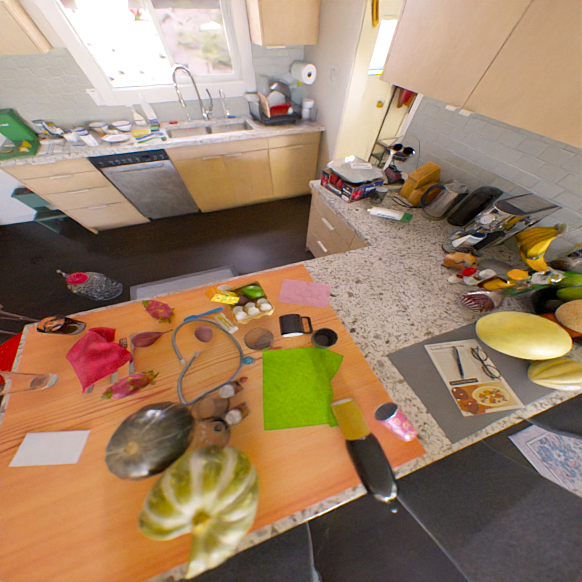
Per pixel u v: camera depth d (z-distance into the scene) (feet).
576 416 2.499
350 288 2.820
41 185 5.613
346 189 3.790
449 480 2.155
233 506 1.294
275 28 4.753
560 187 2.543
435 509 1.882
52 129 5.454
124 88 5.534
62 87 5.162
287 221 8.008
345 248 4.389
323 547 3.295
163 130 6.004
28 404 1.997
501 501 1.805
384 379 2.155
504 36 1.839
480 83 2.102
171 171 6.276
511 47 1.829
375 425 1.917
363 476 1.533
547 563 1.358
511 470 2.032
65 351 2.293
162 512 1.207
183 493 1.257
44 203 6.890
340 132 5.832
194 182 6.814
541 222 2.820
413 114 3.768
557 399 2.059
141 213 7.353
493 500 1.835
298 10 4.610
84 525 1.547
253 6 4.562
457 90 2.292
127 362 2.229
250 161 6.719
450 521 1.748
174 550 1.480
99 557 1.460
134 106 5.861
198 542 1.212
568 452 3.991
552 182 2.582
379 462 1.548
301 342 2.370
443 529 1.689
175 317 2.541
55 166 5.318
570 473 3.815
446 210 3.459
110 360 2.127
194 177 6.660
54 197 5.984
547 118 1.807
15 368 2.195
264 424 1.911
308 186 8.396
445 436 1.880
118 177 5.994
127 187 6.327
